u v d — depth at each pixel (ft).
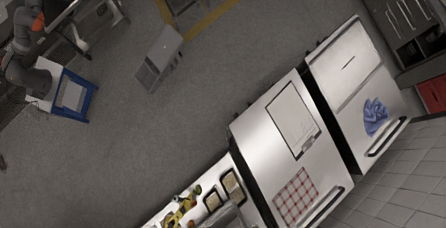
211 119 8.862
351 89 4.444
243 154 4.327
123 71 9.147
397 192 3.474
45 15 6.494
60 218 8.450
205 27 9.315
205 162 8.673
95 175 8.654
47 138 8.858
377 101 4.311
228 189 5.537
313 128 4.351
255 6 9.405
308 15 9.339
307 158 4.299
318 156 4.300
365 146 4.306
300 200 4.157
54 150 8.792
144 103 8.973
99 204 8.516
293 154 4.303
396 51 8.493
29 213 8.477
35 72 6.031
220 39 9.243
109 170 8.674
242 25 9.306
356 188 4.720
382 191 3.851
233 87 8.999
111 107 8.974
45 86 6.428
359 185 4.714
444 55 6.433
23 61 8.405
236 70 9.079
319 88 4.489
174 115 8.900
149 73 9.034
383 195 3.735
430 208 2.667
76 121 8.928
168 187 8.577
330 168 4.269
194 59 9.157
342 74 4.484
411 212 2.888
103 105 8.990
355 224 3.757
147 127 8.858
